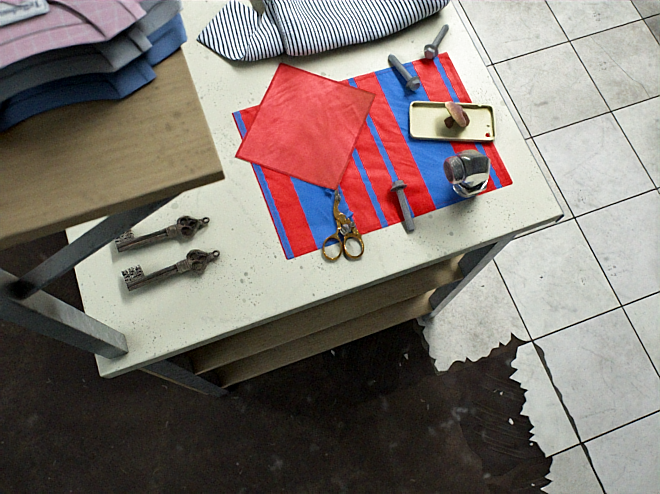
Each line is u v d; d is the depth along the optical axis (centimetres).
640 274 185.8
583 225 190.7
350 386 171.5
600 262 186.7
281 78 99.5
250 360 156.6
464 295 181.3
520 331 178.2
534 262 185.8
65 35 39.0
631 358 176.7
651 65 212.8
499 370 174.7
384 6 100.4
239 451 163.9
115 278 87.0
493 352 176.5
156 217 90.5
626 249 188.5
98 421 165.1
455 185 90.4
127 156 43.1
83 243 49.5
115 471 161.0
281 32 98.4
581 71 210.8
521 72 209.7
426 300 163.9
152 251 88.6
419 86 98.5
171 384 169.2
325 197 92.5
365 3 102.0
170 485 160.3
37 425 164.2
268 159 94.3
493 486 163.9
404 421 168.4
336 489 161.6
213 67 99.9
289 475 162.3
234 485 161.0
